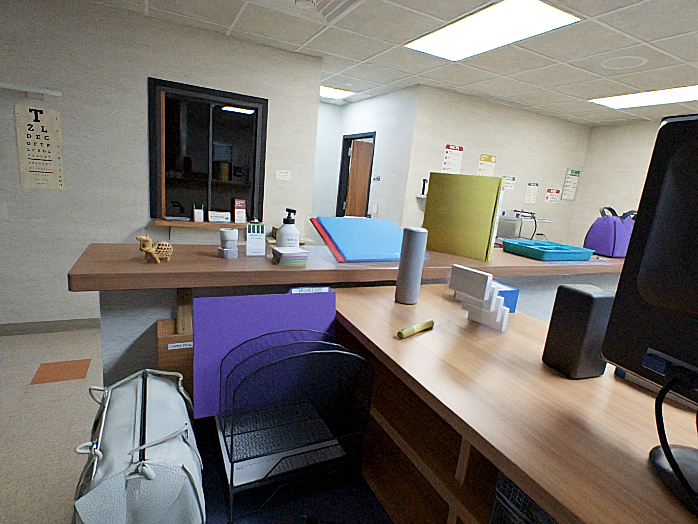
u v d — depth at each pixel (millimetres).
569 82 3676
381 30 2871
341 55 3547
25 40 2755
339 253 1103
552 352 676
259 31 3143
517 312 988
